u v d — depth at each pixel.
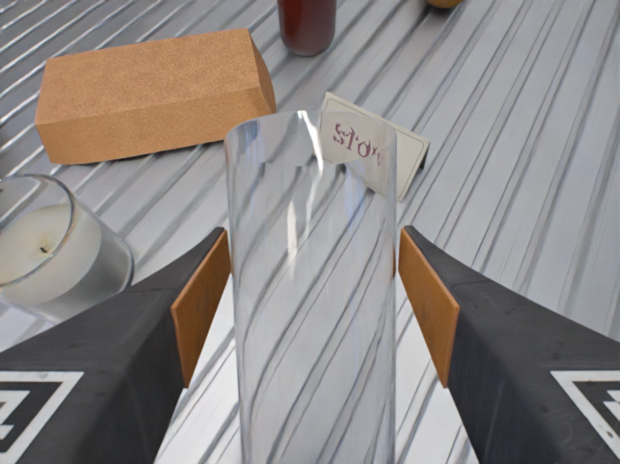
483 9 0.464
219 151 0.365
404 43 0.454
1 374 0.067
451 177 0.344
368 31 0.448
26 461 0.052
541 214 0.338
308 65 0.421
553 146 0.359
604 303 0.286
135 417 0.073
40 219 0.269
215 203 0.336
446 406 0.254
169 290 0.097
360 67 0.418
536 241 0.325
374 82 0.423
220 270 0.136
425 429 0.248
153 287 0.099
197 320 0.109
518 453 0.064
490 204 0.330
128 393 0.070
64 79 0.360
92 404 0.062
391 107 0.404
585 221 0.333
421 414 0.254
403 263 0.142
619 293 0.298
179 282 0.102
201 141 0.358
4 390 0.064
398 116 0.382
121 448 0.067
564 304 0.298
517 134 0.367
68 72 0.365
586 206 0.327
